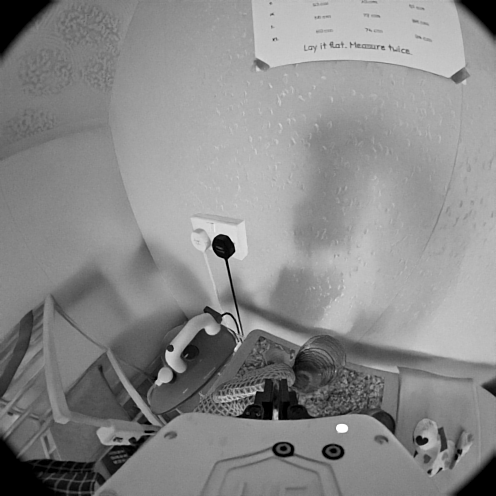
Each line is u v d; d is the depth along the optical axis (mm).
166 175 382
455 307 152
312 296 339
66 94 165
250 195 287
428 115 85
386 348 296
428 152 108
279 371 133
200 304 771
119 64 222
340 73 114
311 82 138
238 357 320
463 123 57
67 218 381
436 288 170
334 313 331
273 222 293
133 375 732
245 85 176
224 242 313
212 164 291
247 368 295
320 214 238
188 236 475
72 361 376
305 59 119
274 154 224
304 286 336
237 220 324
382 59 75
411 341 243
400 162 138
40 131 167
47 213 296
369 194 183
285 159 220
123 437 152
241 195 297
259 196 279
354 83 114
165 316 984
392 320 252
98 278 550
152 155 370
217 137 252
